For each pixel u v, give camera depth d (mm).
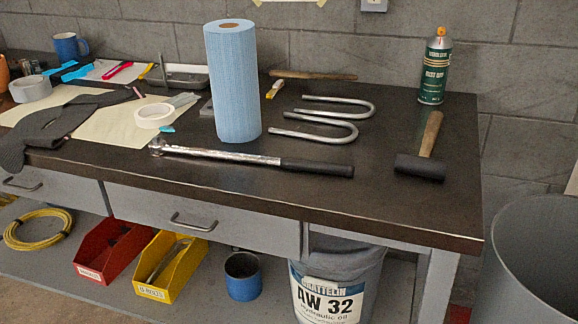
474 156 928
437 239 742
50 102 1252
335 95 1221
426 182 855
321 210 797
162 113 1162
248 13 1324
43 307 1725
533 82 1153
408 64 1240
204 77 1368
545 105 1173
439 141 986
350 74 1246
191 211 959
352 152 960
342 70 1318
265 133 1049
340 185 857
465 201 800
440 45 1060
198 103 1211
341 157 944
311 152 967
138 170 931
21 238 1746
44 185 1099
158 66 1391
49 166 1009
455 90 1234
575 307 1296
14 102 1265
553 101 1161
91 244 1595
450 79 1222
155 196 973
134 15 1467
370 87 1260
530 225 1210
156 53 1519
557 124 1188
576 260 1235
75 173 990
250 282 1386
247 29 889
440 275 827
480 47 1152
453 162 911
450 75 1216
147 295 1460
